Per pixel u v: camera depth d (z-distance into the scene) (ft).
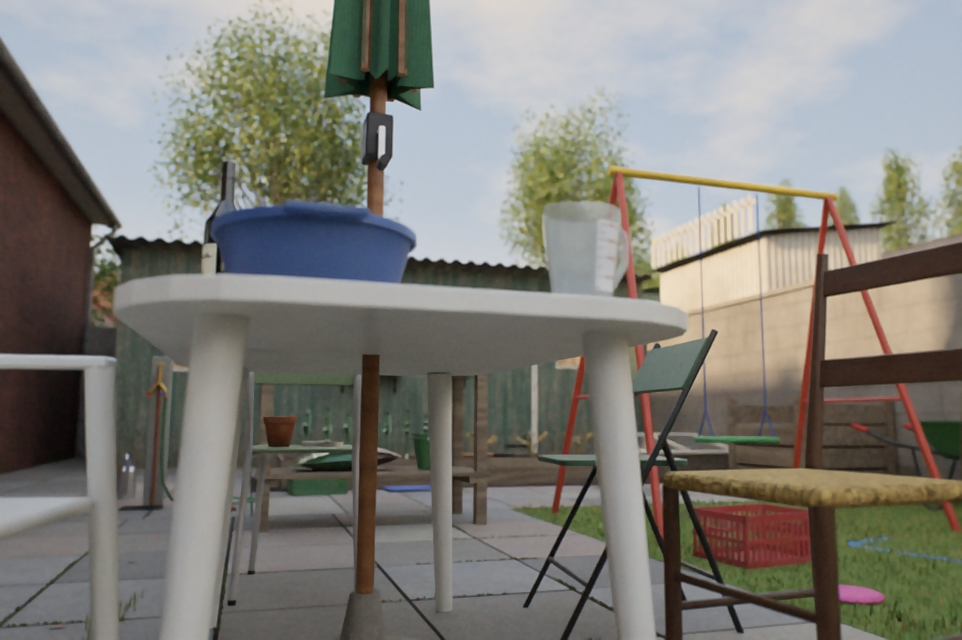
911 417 13.347
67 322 31.213
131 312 3.204
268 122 45.440
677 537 4.726
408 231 3.531
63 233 29.882
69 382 32.055
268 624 6.595
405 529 12.360
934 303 18.474
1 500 3.789
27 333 25.736
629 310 3.352
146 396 25.628
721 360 26.734
